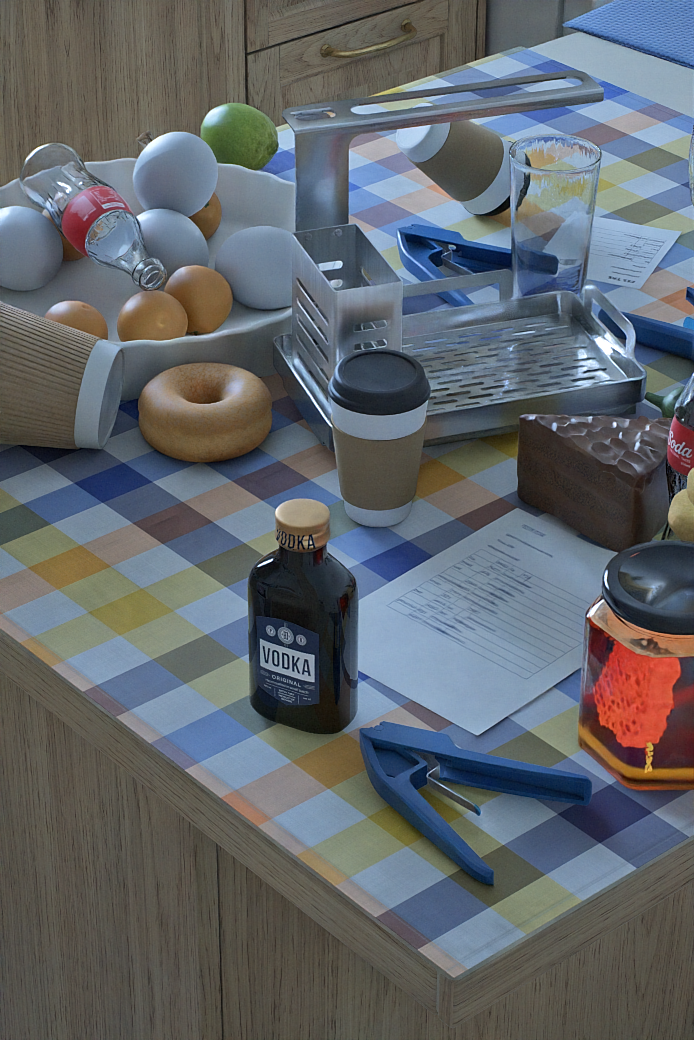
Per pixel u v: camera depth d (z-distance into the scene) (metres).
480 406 1.756
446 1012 1.350
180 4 3.605
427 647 1.580
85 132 3.586
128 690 1.541
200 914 1.563
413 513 1.713
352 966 1.690
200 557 1.666
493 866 1.404
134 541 1.682
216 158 2.154
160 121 3.668
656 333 1.897
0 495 1.730
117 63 3.573
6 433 1.749
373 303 1.694
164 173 1.946
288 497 1.729
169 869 1.567
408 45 3.940
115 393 1.789
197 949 1.576
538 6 3.936
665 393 1.852
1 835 1.742
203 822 1.485
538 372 1.832
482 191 2.062
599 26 2.448
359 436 1.650
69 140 3.573
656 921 1.926
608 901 1.402
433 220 2.095
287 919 1.623
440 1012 1.355
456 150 2.035
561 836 1.426
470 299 1.976
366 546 1.678
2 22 3.415
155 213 1.947
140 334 1.856
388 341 1.713
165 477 1.751
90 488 1.738
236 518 1.706
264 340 1.845
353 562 1.662
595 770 1.477
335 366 1.710
